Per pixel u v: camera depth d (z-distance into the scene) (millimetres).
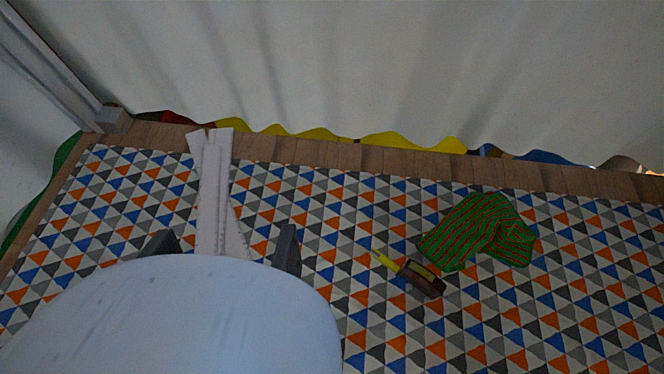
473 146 563
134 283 60
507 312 436
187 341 51
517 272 464
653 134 518
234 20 400
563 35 385
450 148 1056
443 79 437
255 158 553
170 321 53
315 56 444
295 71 460
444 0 359
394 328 423
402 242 482
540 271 465
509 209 474
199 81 510
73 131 567
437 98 468
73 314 56
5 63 445
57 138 549
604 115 475
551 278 460
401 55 435
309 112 546
